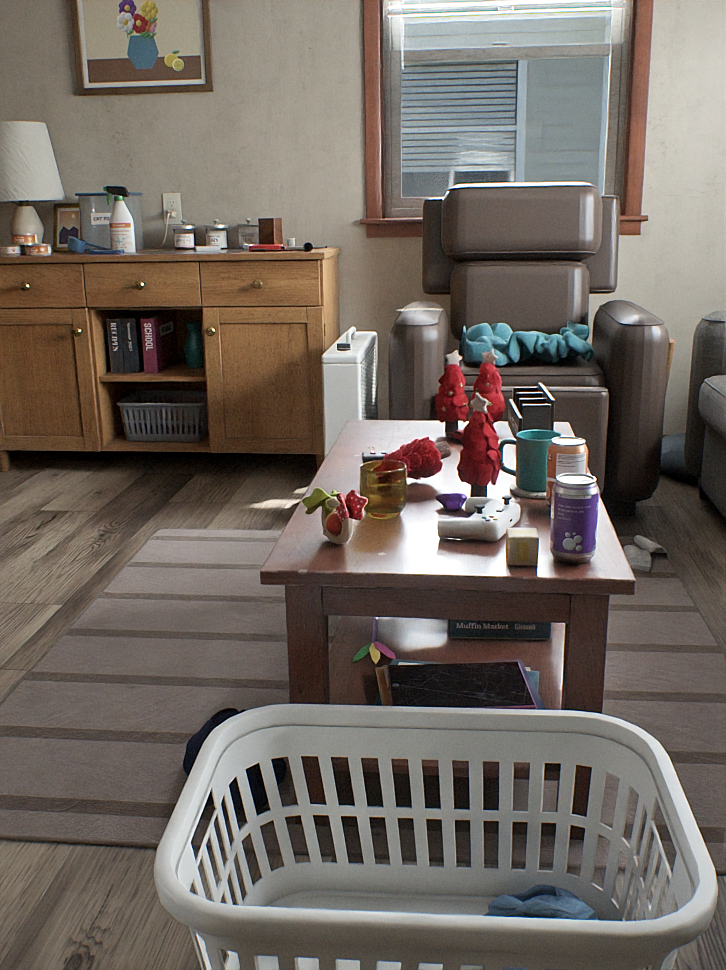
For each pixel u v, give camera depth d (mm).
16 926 1323
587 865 1319
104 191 3680
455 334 3366
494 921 932
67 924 1326
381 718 1327
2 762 1714
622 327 2782
